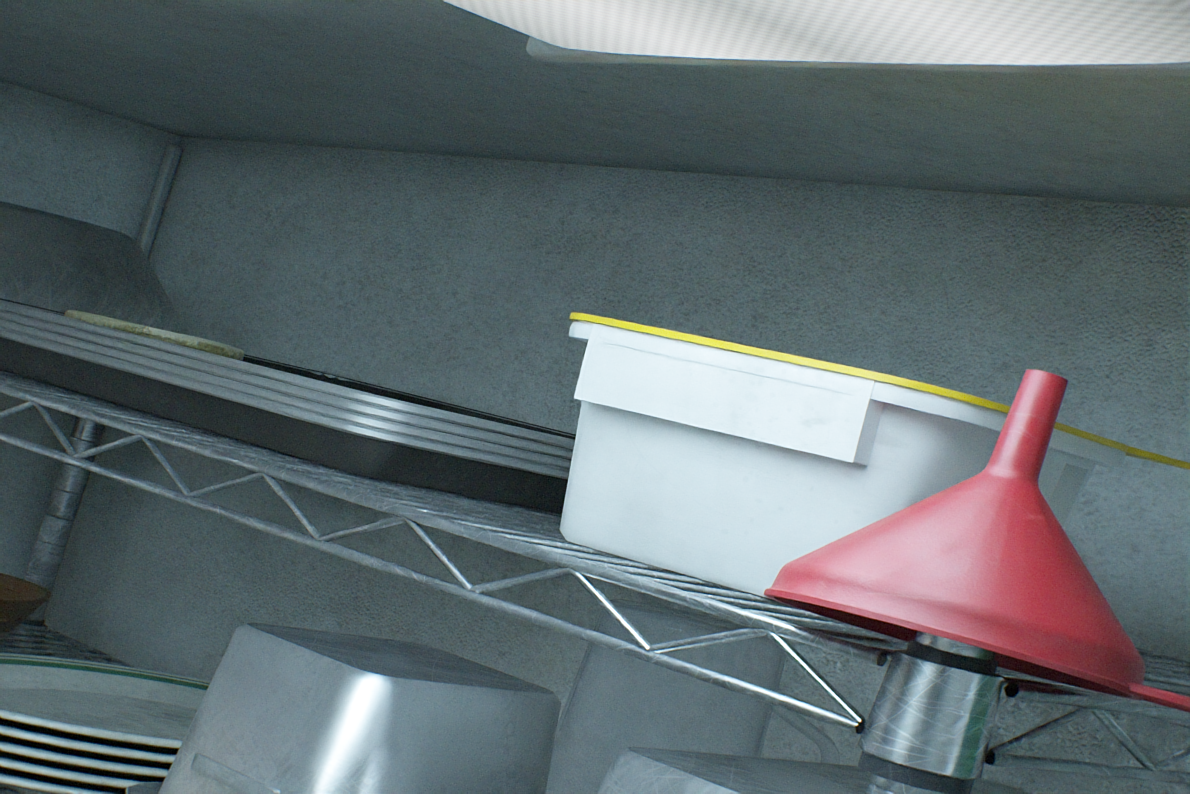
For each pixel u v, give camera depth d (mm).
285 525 1721
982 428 833
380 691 947
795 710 726
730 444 849
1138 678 679
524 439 1073
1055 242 1295
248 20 1276
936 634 647
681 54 814
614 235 1545
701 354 848
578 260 1564
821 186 1427
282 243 1805
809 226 1426
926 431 813
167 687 1404
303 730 955
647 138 1400
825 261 1410
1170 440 1214
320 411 1031
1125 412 1238
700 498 856
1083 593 676
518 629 1523
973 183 1310
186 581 1791
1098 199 1274
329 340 1735
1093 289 1270
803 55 767
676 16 748
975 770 699
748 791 868
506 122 1458
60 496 1835
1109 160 1149
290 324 1774
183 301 1882
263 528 937
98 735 1182
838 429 809
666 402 856
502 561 1548
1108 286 1263
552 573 816
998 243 1322
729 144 1356
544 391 1558
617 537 879
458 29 1168
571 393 1539
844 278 1396
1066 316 1278
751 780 900
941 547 673
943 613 650
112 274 1509
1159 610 1196
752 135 1305
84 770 1226
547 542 871
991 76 1008
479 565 1563
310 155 1806
